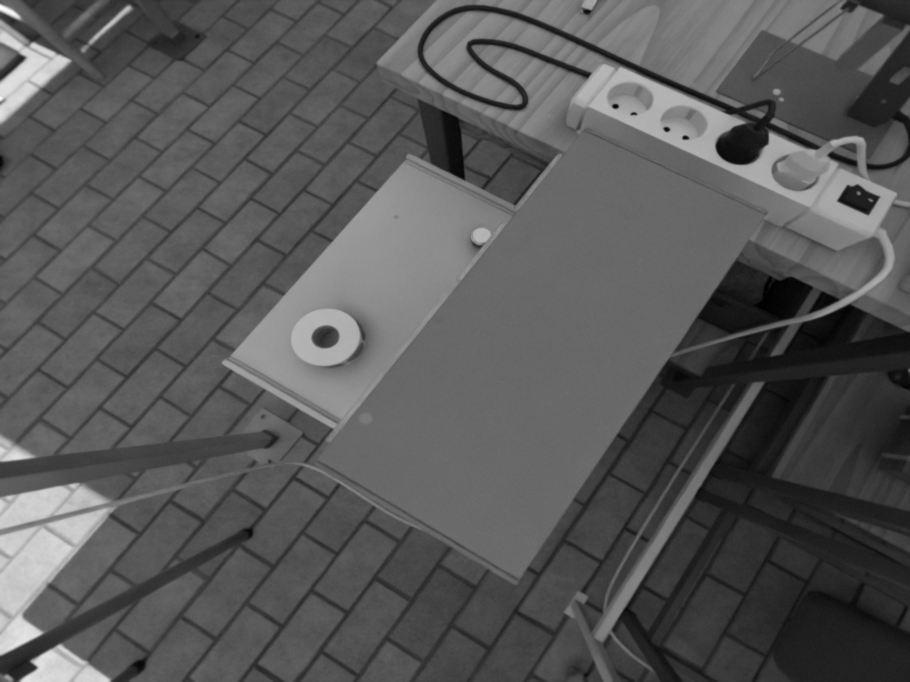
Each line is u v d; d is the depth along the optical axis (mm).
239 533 1023
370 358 507
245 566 1046
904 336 521
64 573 1044
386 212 546
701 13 482
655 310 292
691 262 300
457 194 552
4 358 1157
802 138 442
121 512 1073
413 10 1395
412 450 273
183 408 1127
